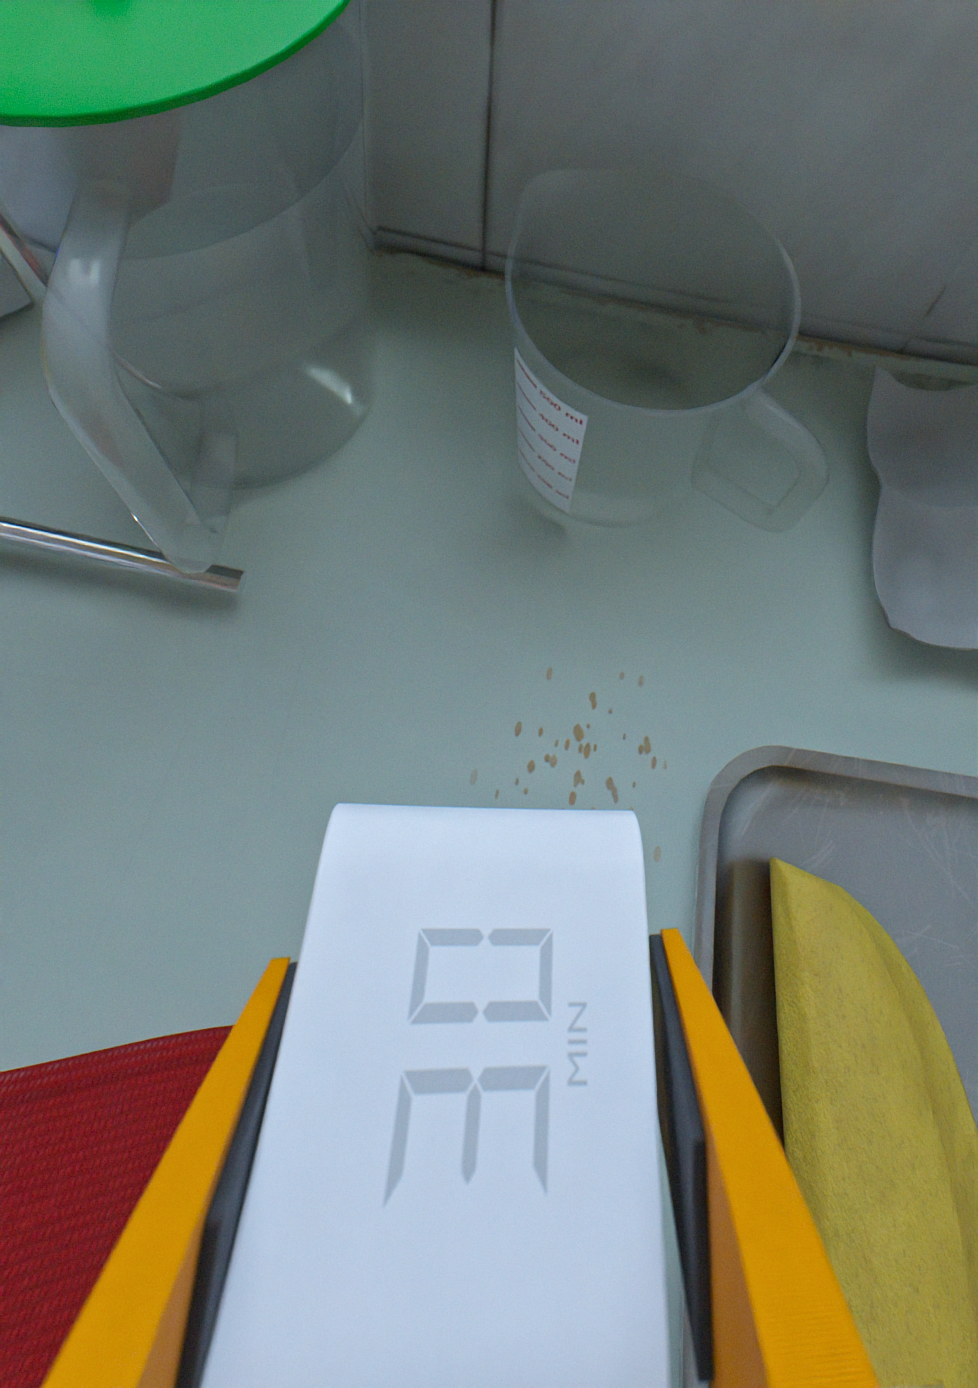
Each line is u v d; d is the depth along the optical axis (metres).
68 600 0.286
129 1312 0.089
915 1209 0.198
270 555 0.308
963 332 0.397
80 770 0.253
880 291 0.386
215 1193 0.099
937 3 0.283
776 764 0.269
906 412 0.370
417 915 0.125
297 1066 0.112
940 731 0.290
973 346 0.403
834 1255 0.194
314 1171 0.106
